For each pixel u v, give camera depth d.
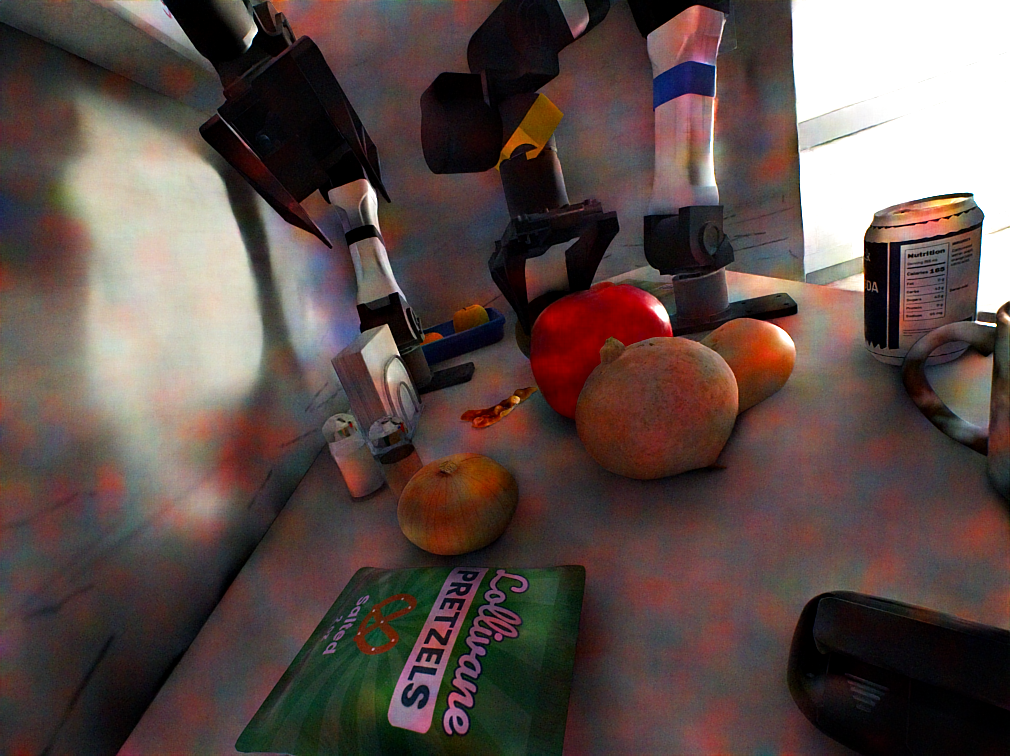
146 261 0.434
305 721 0.209
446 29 1.061
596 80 1.106
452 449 0.493
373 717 0.194
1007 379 0.210
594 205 0.392
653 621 0.231
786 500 0.277
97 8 0.370
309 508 0.471
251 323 0.586
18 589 0.257
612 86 1.111
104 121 0.436
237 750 0.218
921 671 0.150
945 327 0.238
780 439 0.332
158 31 0.441
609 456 0.307
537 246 0.433
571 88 1.110
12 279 0.306
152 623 0.330
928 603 0.197
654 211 0.548
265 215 0.724
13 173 0.329
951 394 0.318
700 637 0.216
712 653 0.207
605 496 0.335
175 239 0.487
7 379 0.285
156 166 0.492
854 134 2.430
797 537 0.250
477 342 0.851
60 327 0.329
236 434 0.489
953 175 2.516
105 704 0.284
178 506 0.384
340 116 0.375
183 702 0.281
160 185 0.489
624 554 0.278
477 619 0.221
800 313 0.532
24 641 0.253
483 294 1.282
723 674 0.197
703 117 0.504
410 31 1.060
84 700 0.273
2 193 0.317
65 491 0.298
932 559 0.215
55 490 0.293
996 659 0.147
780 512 0.269
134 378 0.380
